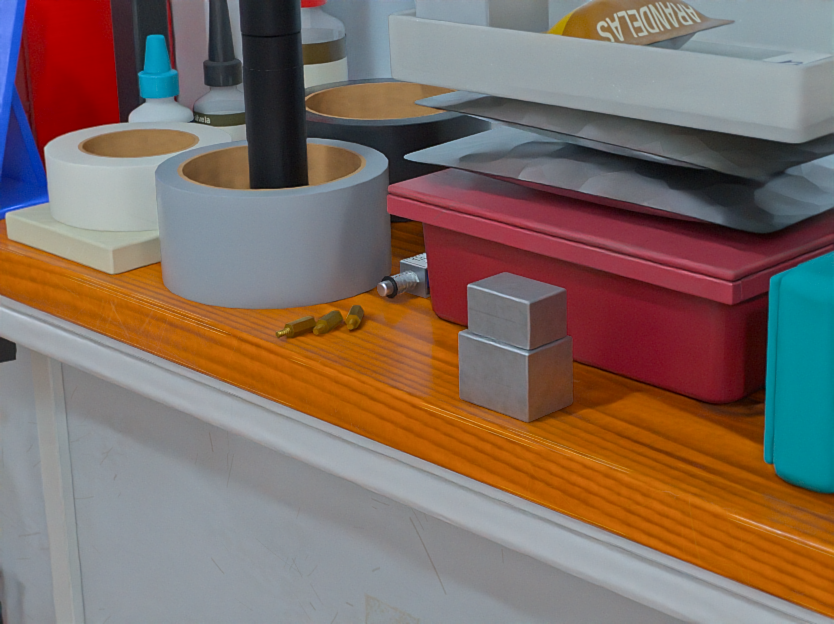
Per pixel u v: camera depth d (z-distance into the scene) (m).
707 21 0.742
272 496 1.265
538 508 0.675
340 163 0.850
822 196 0.686
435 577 1.162
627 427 0.663
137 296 0.814
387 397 0.707
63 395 1.425
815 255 0.675
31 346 0.923
